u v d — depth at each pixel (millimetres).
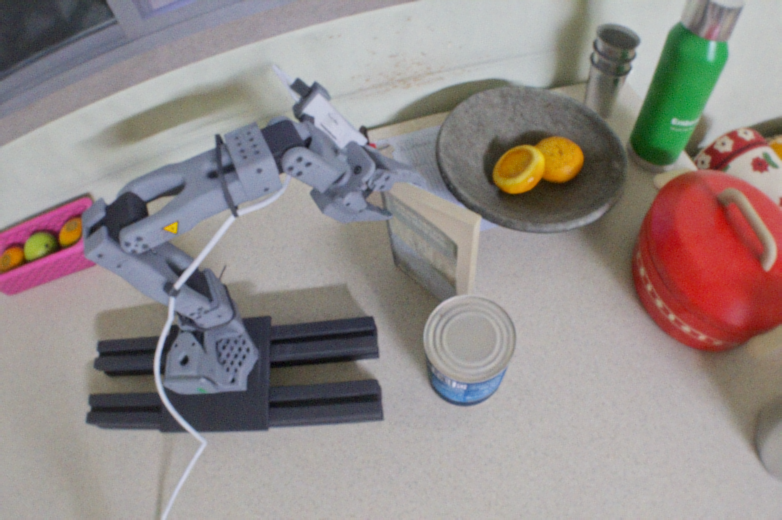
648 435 459
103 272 662
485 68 701
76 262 642
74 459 517
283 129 344
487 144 661
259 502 477
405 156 696
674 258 444
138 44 591
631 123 685
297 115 407
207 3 578
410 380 529
